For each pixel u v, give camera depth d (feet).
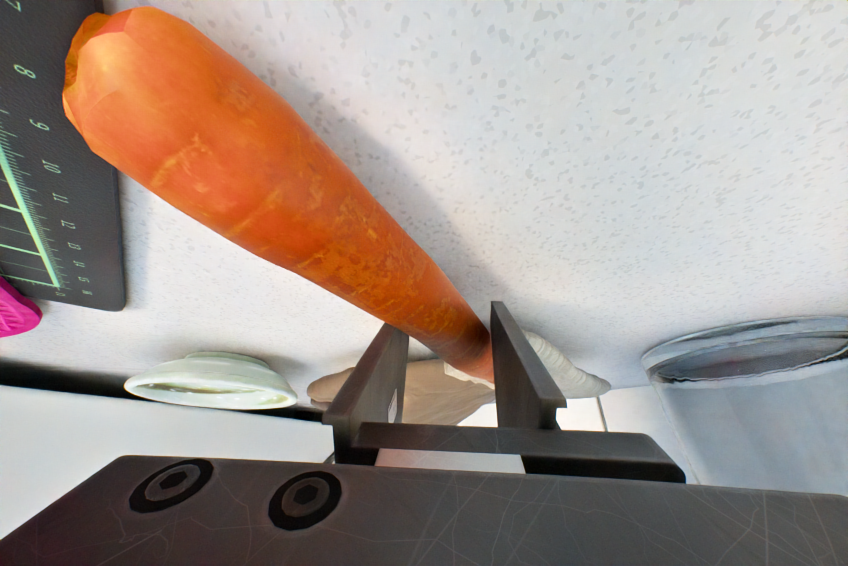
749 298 0.463
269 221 0.183
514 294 0.451
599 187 0.280
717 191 0.285
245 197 0.170
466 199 0.293
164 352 0.673
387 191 0.284
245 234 0.188
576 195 0.288
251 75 0.171
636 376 0.852
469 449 0.172
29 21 0.168
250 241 0.193
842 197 0.293
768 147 0.247
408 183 0.276
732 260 0.379
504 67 0.196
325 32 0.181
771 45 0.189
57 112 0.210
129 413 0.809
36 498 0.667
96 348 0.648
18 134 0.224
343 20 0.176
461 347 0.367
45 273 0.379
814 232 0.335
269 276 0.408
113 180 0.260
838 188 0.284
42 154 0.238
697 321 0.534
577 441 0.177
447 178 0.271
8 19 0.167
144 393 0.675
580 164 0.259
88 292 0.420
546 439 0.179
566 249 0.359
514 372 0.262
